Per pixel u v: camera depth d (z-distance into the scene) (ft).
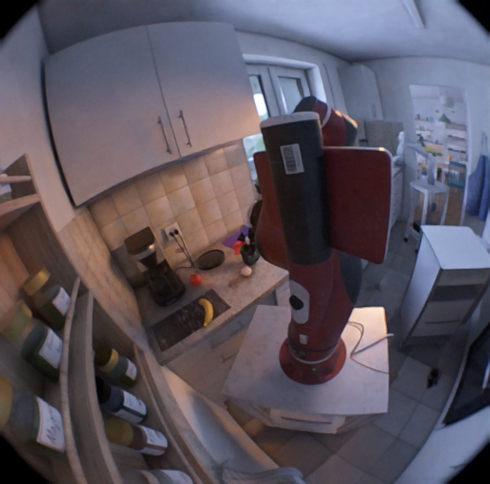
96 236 2.612
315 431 2.395
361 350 1.547
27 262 0.569
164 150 2.372
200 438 1.230
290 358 1.616
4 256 0.400
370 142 7.733
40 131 1.084
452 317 2.403
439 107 11.616
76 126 1.547
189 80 2.204
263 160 1.115
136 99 1.901
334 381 1.377
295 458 2.158
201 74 2.262
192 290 3.246
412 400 2.260
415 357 3.128
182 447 0.531
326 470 1.688
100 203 2.856
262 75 4.499
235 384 1.601
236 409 3.530
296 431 2.754
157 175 3.371
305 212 0.848
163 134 2.291
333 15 2.290
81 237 1.835
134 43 1.499
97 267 1.992
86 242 1.963
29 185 0.514
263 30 3.240
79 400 0.295
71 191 1.762
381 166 0.599
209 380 2.903
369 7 1.543
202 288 3.237
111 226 3.083
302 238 0.921
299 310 1.174
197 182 3.892
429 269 2.708
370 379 1.253
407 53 3.458
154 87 1.973
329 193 0.859
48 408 0.166
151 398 0.710
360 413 1.014
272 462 2.076
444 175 9.948
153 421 0.657
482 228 4.292
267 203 1.288
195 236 4.193
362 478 1.172
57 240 0.678
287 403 1.322
